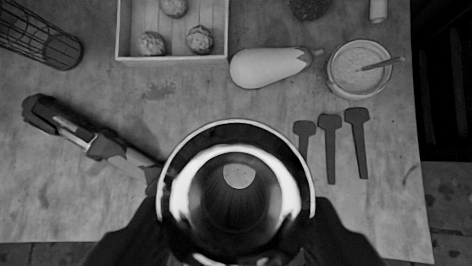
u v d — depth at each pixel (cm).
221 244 9.4
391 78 50.5
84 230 53.7
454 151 75.1
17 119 59.0
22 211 55.8
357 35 52.4
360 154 48.4
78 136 52.6
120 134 55.8
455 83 78.2
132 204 53.3
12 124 59.0
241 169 51.5
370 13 51.2
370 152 49.0
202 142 9.8
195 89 55.2
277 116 52.1
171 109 55.2
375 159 48.7
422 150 89.4
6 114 59.5
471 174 122.0
